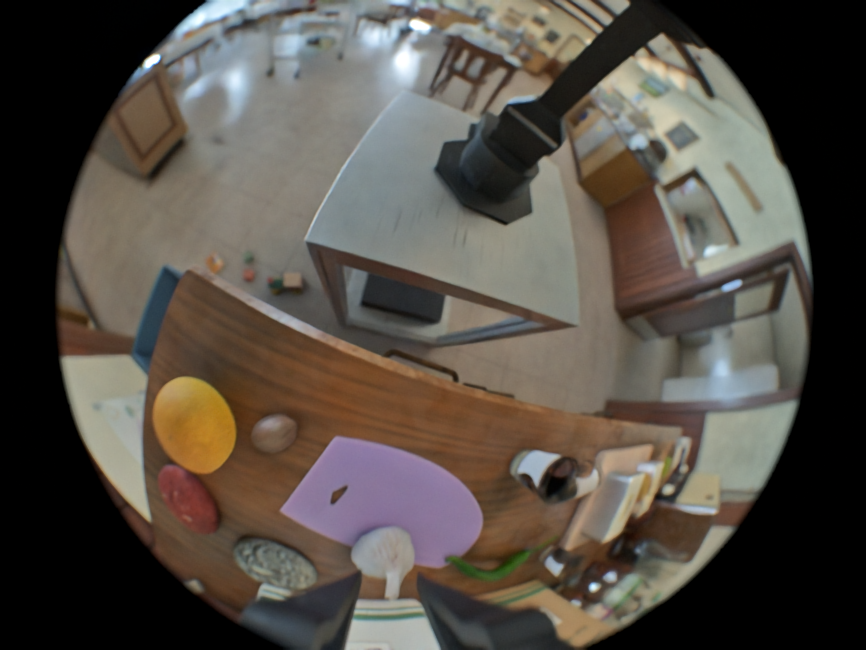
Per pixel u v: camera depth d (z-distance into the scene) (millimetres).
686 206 3161
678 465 345
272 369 140
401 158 321
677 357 2963
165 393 63
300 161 1085
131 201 477
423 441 168
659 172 1481
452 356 1154
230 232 859
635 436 293
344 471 138
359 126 1300
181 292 116
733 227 634
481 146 287
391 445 159
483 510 166
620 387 1703
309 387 148
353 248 262
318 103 1230
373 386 166
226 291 137
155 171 577
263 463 116
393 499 143
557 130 218
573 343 1517
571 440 224
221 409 94
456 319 1210
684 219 3262
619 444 266
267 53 1159
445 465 168
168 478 54
